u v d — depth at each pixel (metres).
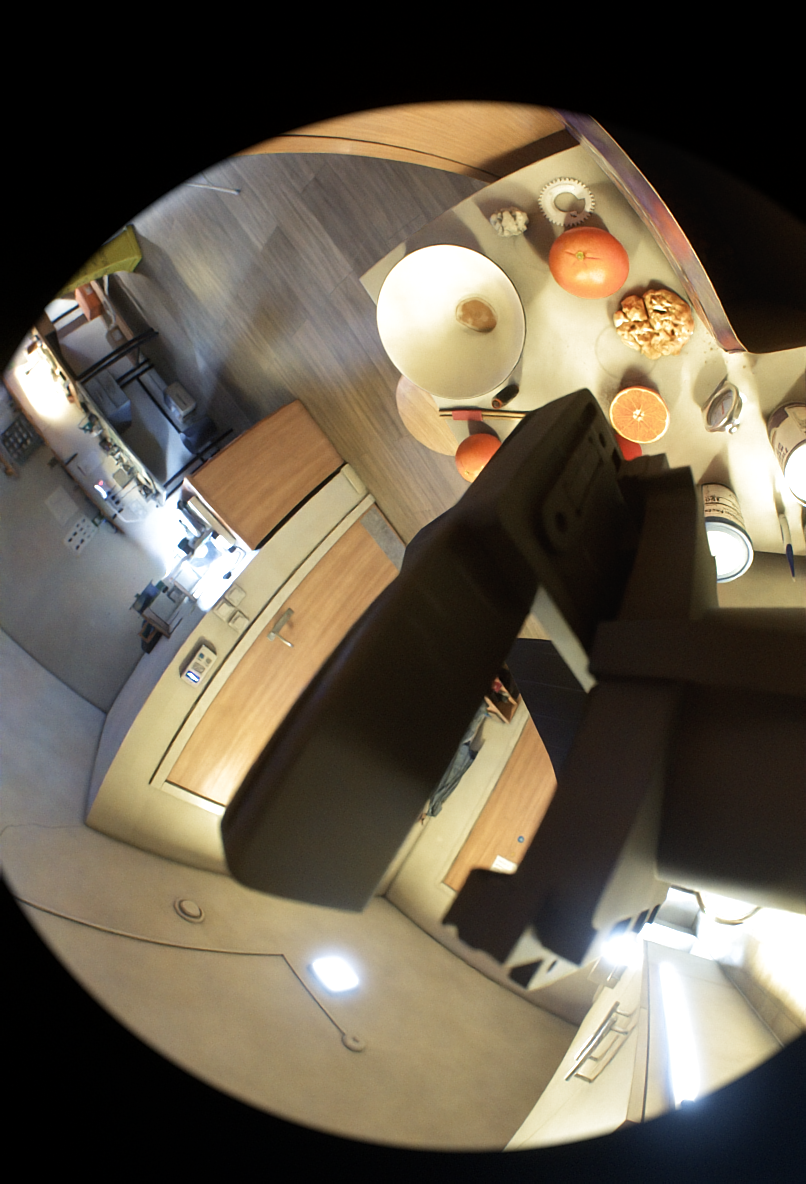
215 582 1.747
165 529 2.127
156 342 1.330
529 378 0.363
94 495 1.555
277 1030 0.541
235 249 0.693
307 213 0.554
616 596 0.066
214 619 1.360
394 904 2.335
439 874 2.385
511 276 0.252
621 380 0.309
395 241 0.645
